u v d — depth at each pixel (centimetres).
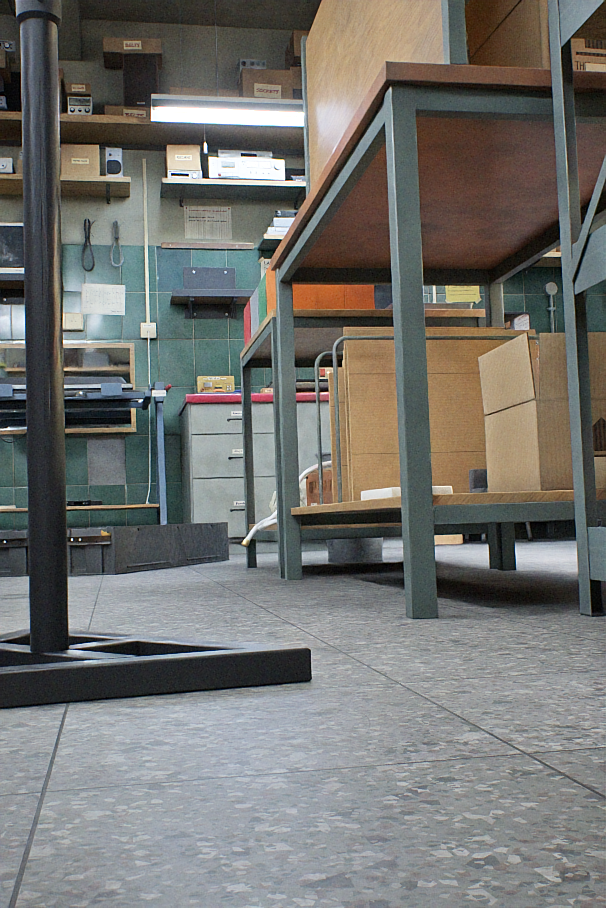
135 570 342.5
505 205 223.9
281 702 86.6
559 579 232.0
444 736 71.0
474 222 236.1
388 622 149.8
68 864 46.7
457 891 41.6
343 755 66.4
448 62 160.1
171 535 370.1
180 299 565.8
